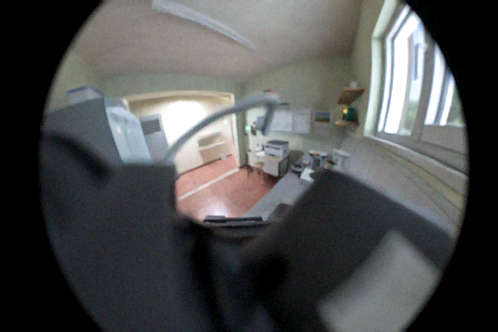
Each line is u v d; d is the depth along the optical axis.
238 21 0.505
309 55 0.969
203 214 1.582
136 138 0.755
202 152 3.405
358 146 0.554
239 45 0.871
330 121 1.303
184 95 2.318
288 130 1.917
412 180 0.088
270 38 0.752
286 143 1.780
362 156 0.457
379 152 0.266
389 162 0.192
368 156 0.372
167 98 1.985
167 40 0.487
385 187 0.194
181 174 2.956
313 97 1.343
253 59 1.224
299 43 0.771
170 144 2.461
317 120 1.454
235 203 1.842
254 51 1.016
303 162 1.033
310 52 0.897
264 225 0.109
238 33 0.665
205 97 2.853
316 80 1.183
